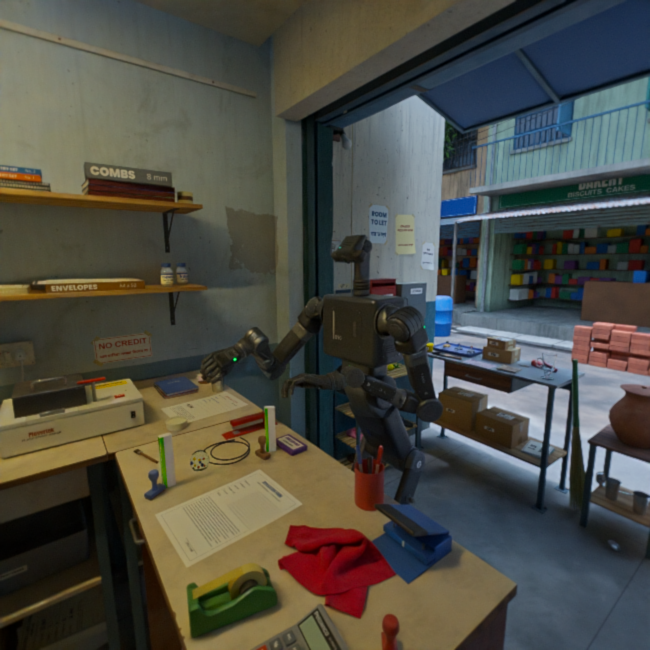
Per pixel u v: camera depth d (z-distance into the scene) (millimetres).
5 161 1423
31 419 1195
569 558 1874
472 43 1268
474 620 641
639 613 1582
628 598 1652
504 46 1312
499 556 1889
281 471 1096
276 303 2212
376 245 2648
